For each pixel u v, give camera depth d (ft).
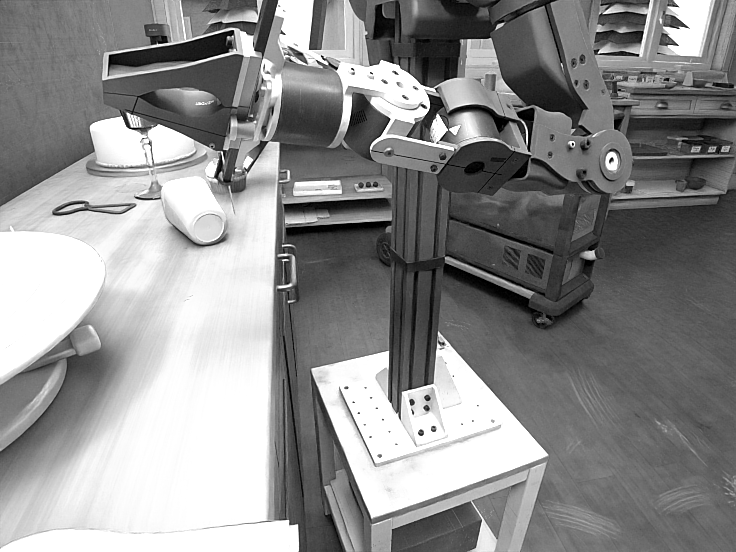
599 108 1.309
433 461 2.373
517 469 2.336
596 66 1.285
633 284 7.318
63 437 0.895
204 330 1.248
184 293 1.437
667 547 3.390
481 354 5.709
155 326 1.266
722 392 4.962
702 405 4.790
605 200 5.968
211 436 0.904
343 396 2.796
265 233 1.890
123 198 2.373
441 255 2.170
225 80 0.904
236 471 0.828
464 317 6.489
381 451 2.397
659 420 4.619
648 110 9.412
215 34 0.887
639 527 3.559
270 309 1.348
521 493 2.504
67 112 3.135
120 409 0.971
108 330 1.249
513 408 4.844
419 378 2.489
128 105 0.897
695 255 8.325
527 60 1.274
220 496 0.780
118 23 8.315
